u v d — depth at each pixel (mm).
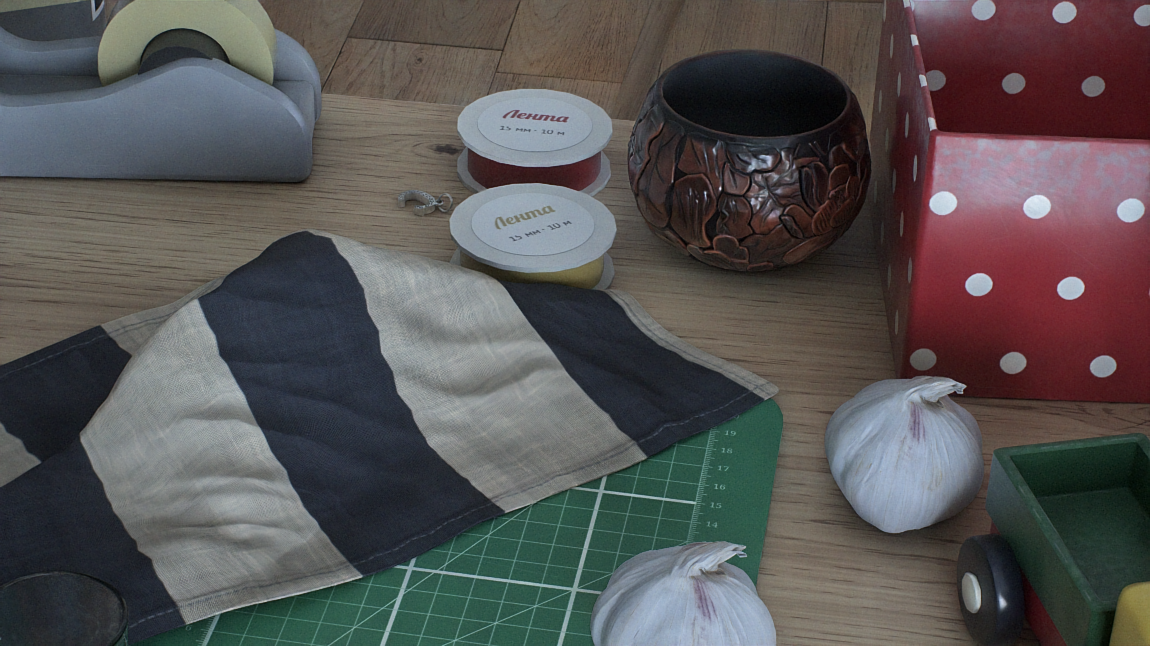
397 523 751
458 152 960
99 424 763
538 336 811
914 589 739
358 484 763
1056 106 930
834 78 892
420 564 736
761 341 852
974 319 809
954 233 792
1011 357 817
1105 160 776
